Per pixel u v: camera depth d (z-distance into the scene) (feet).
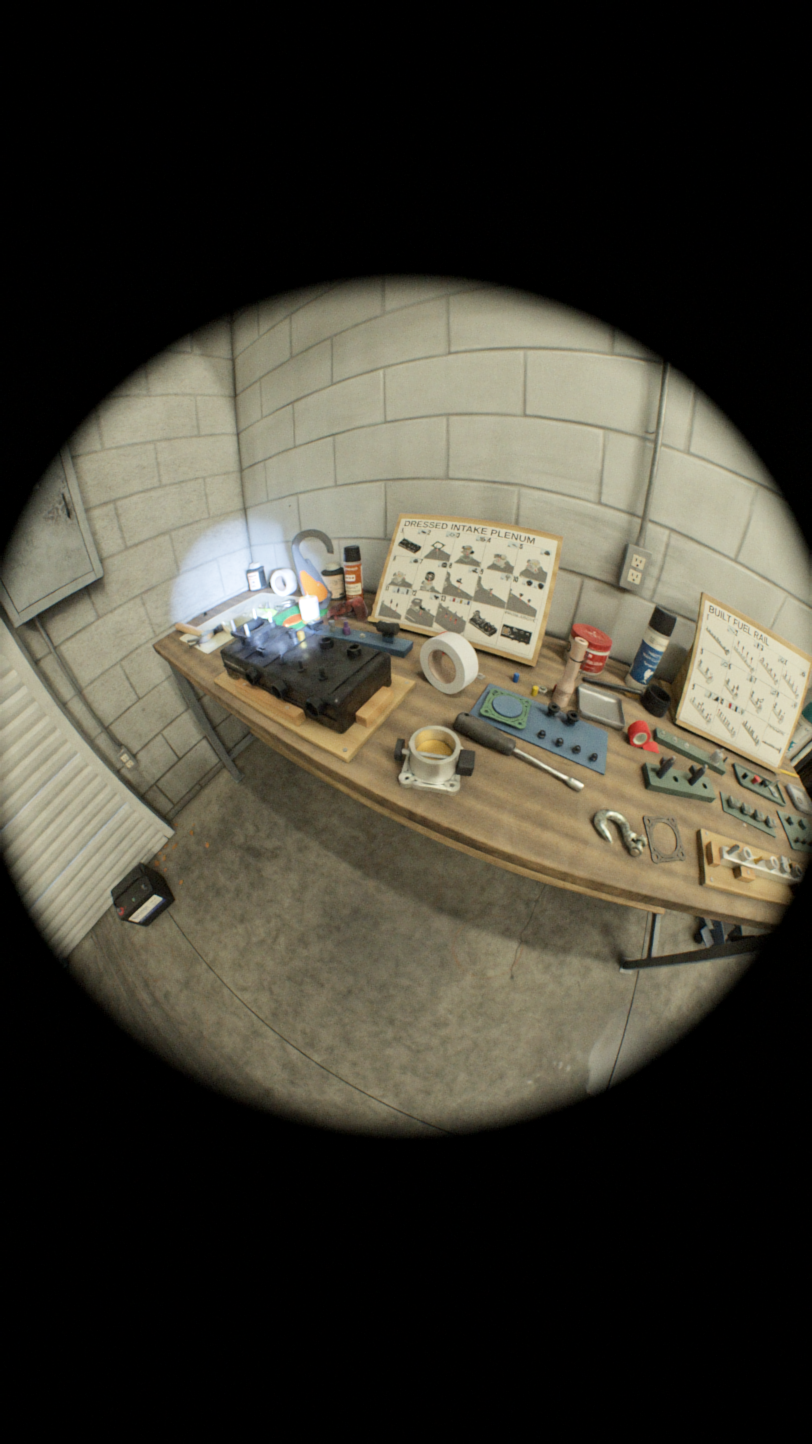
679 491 1.006
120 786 2.482
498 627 2.020
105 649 2.128
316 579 2.529
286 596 3.221
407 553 2.240
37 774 1.335
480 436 1.563
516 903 3.000
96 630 1.936
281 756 4.962
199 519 2.653
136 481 1.586
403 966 2.434
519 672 1.919
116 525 1.657
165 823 3.328
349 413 1.789
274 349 1.305
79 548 1.260
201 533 2.797
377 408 1.674
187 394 1.374
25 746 1.186
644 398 0.707
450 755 1.266
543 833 1.037
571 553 1.867
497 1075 1.197
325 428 1.986
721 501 0.822
